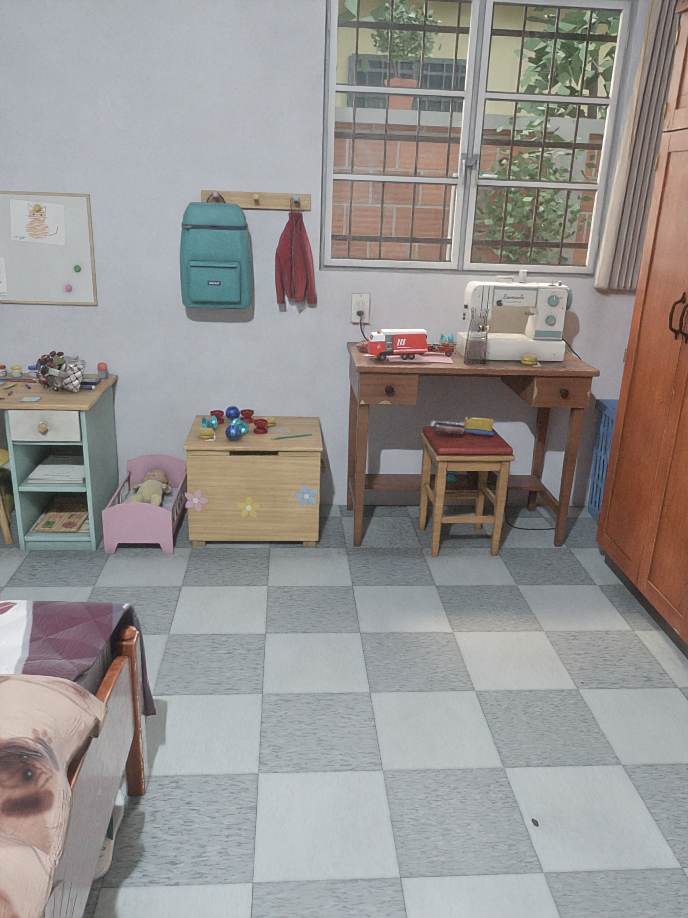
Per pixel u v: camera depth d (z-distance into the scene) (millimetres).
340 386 3157
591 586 2710
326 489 3309
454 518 2846
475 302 2764
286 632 2355
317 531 2899
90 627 1470
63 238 2868
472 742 1909
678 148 2304
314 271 2991
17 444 2714
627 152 2847
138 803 1680
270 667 2178
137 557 2794
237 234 2753
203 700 2027
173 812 1660
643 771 1834
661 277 2413
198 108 2764
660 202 2419
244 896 1469
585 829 1657
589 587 2703
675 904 1487
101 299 2968
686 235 2265
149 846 1572
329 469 3278
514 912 1458
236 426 2799
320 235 2994
